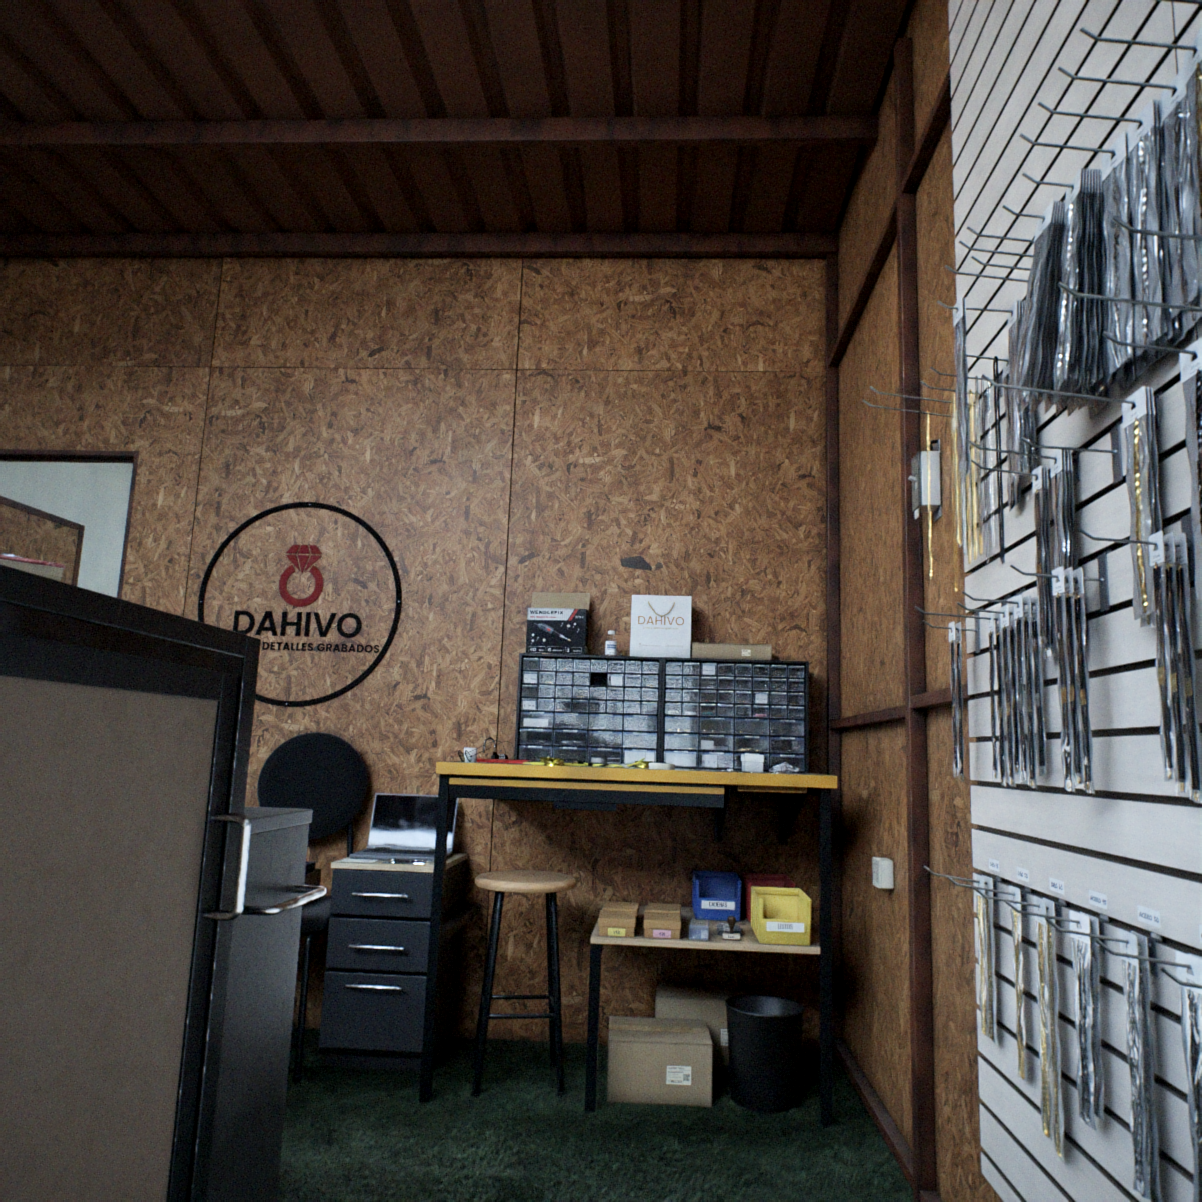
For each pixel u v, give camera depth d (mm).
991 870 1589
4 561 759
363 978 2807
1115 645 1169
